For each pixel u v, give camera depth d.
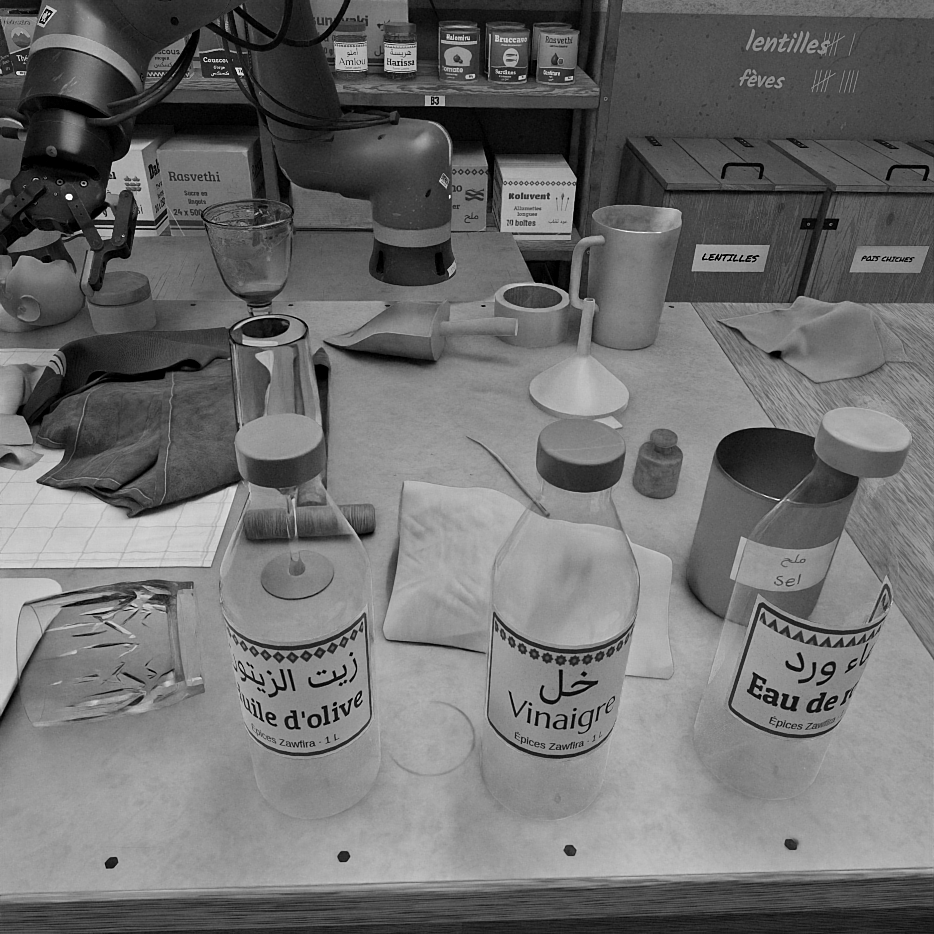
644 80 2.447
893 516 0.745
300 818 0.487
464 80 2.072
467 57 2.045
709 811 0.496
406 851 0.471
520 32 2.020
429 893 0.456
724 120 2.520
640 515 0.738
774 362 0.997
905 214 2.169
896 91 2.493
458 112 2.476
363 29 2.023
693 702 0.565
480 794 0.503
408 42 2.029
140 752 0.522
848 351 0.991
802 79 2.463
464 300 1.361
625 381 0.948
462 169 2.189
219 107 2.441
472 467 0.796
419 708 0.555
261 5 1.187
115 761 0.516
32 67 0.763
